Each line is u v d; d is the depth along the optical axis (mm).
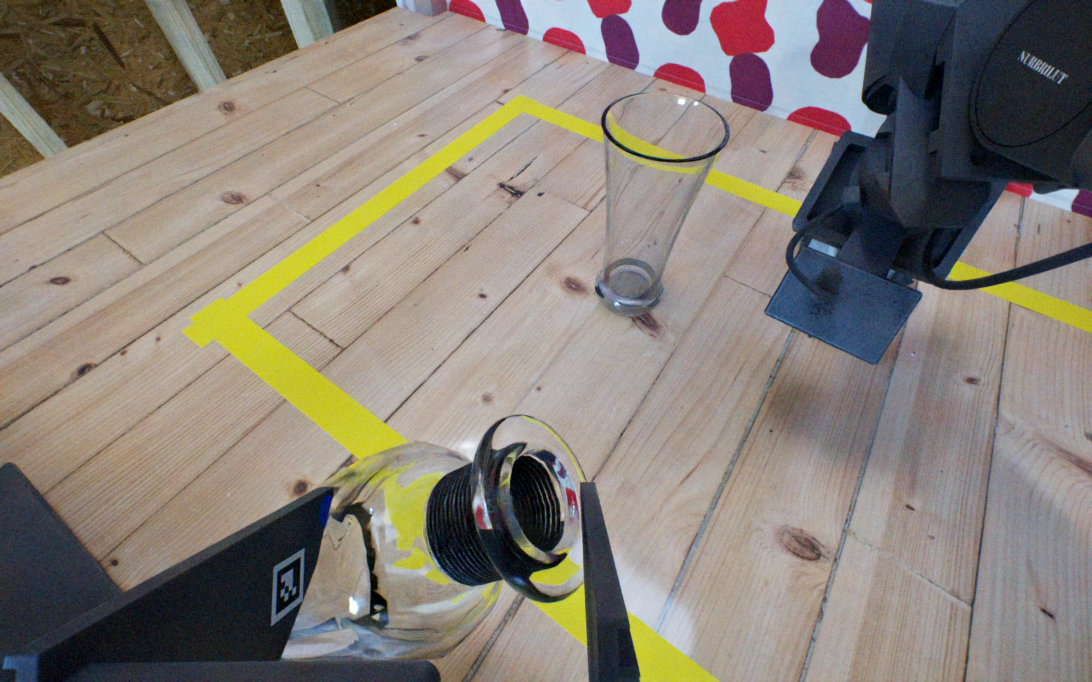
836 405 355
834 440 338
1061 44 160
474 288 418
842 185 338
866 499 314
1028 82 171
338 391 354
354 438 332
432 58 676
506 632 266
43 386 352
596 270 434
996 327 403
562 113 594
